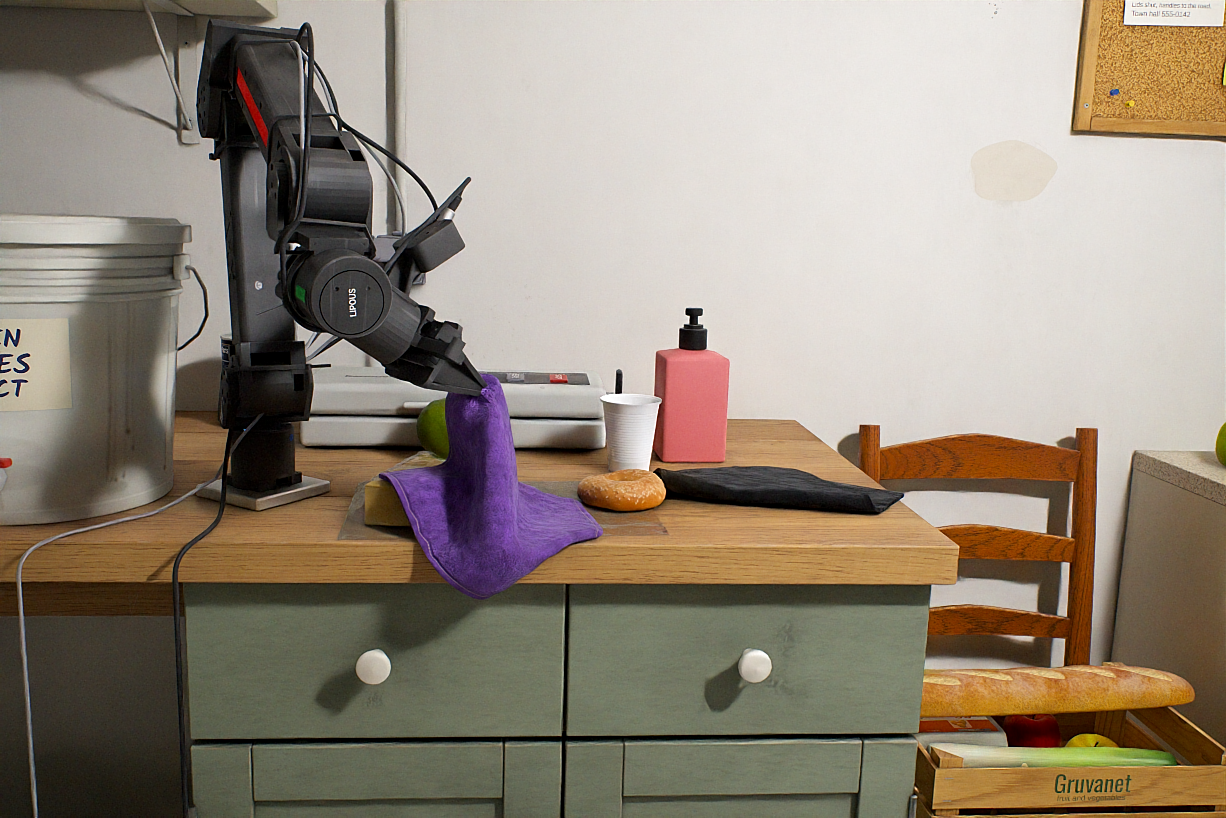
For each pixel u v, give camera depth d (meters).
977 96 1.484
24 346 0.886
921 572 0.944
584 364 1.510
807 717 0.985
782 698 0.980
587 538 0.919
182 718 0.894
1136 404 1.582
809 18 1.448
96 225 0.890
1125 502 1.609
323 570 0.903
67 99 1.396
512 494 0.900
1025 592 1.623
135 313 0.946
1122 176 1.519
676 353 1.233
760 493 1.047
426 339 0.848
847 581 0.941
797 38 1.452
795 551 0.932
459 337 0.878
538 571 0.918
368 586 0.931
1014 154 1.501
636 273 1.492
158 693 1.549
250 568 0.898
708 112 1.460
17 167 1.406
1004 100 1.488
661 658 0.964
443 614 0.941
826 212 1.497
